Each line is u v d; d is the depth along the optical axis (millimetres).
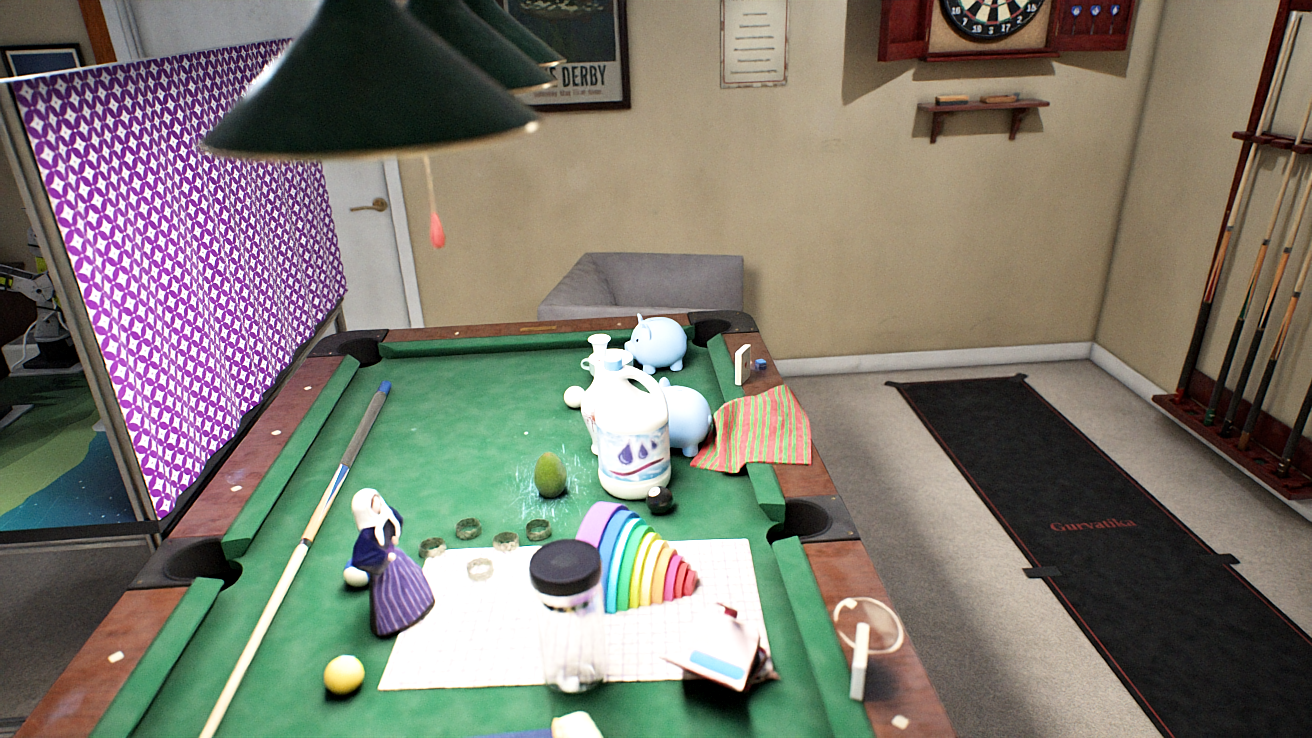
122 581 2795
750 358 2294
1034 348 4104
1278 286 2886
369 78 735
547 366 2397
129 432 1656
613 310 2940
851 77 3515
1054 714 2164
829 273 3879
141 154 1746
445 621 1427
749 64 3460
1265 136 2911
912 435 3514
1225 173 3189
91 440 2077
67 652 2494
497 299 3822
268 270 2367
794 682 1281
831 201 3735
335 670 1264
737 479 1814
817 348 4038
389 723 1235
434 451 1970
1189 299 3428
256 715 1257
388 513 1369
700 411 1872
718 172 3645
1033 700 2208
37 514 1779
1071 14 3424
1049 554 2755
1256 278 2977
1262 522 2883
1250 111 3049
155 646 1338
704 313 2617
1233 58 3115
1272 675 2253
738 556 1563
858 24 3428
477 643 1376
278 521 1726
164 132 1859
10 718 1985
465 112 756
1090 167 3751
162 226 1811
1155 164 3589
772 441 1863
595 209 3677
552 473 1729
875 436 3517
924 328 4033
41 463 1980
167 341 1814
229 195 2162
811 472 1749
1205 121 3278
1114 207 3839
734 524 1663
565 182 3618
